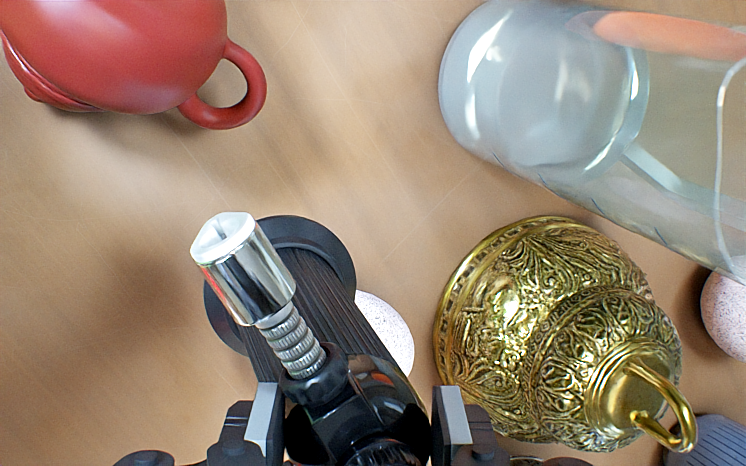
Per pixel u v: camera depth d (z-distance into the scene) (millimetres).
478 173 511
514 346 485
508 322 486
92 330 450
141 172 437
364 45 463
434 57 480
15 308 432
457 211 512
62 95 364
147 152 436
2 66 400
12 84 404
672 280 591
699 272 599
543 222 526
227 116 406
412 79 479
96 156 427
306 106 460
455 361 509
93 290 444
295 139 463
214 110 407
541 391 471
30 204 421
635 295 486
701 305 585
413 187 497
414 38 472
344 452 240
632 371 456
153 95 351
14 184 416
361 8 457
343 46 459
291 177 468
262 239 224
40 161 418
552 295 485
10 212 419
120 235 442
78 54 329
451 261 520
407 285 513
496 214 523
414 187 497
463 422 231
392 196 494
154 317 461
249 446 214
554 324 473
